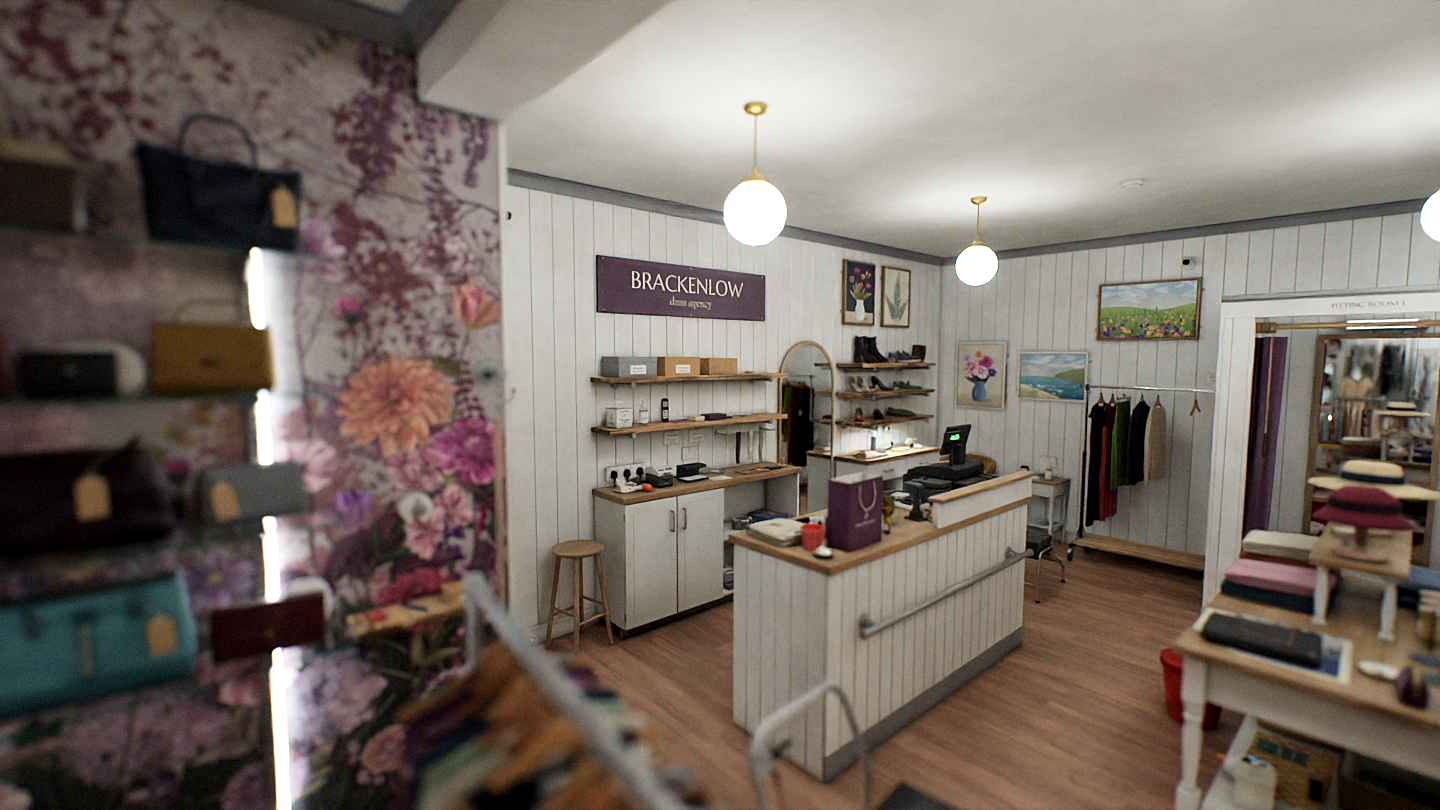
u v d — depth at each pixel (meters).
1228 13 1.870
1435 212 2.551
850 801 2.444
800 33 1.994
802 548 2.696
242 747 1.792
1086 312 5.620
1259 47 2.075
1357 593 2.568
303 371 1.836
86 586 1.475
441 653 2.150
